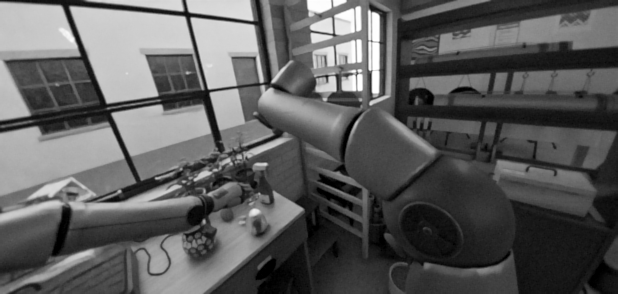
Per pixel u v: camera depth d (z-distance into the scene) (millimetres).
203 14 945
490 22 706
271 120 289
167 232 327
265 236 698
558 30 1824
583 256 634
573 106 607
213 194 515
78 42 638
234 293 589
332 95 1104
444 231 114
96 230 235
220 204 503
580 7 539
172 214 332
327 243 1319
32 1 541
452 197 115
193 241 596
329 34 1759
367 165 159
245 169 1013
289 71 314
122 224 262
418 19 801
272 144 1319
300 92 318
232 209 875
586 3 495
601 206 630
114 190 779
